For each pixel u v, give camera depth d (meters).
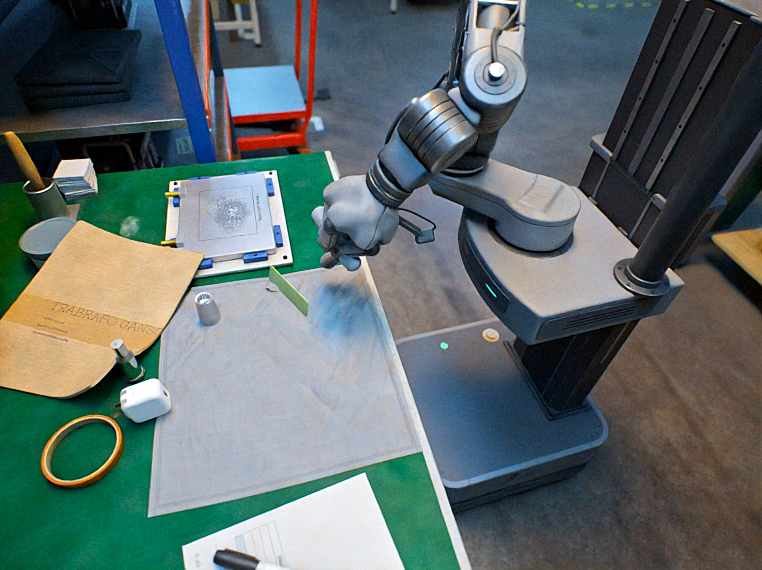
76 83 0.972
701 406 1.581
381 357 0.681
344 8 4.228
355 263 0.649
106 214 0.878
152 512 0.527
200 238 0.810
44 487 0.541
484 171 0.860
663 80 0.748
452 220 2.211
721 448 1.480
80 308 0.693
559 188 0.830
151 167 1.320
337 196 0.601
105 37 1.101
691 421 1.541
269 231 0.829
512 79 0.505
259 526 0.522
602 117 2.979
